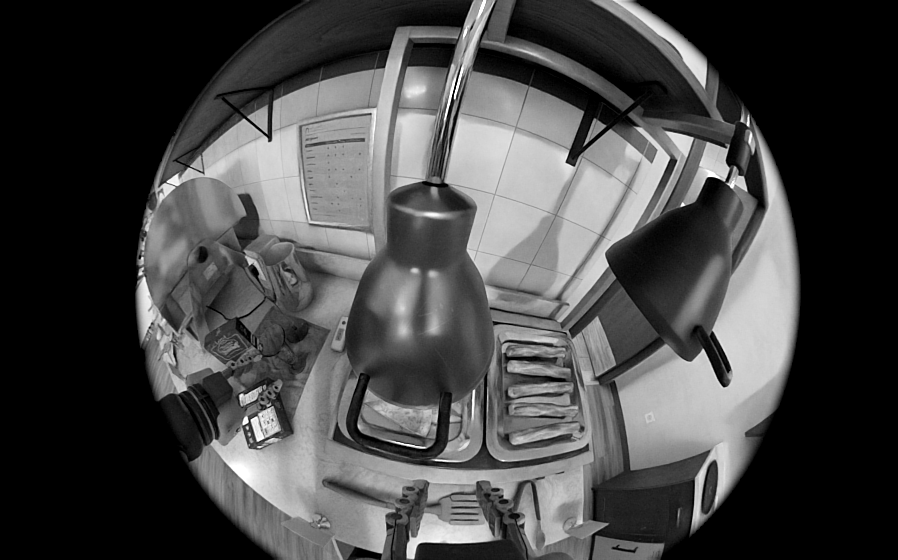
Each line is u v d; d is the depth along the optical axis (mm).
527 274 500
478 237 431
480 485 105
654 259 101
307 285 385
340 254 482
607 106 173
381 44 99
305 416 225
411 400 132
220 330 144
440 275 107
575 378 363
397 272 104
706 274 62
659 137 121
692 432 336
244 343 198
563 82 164
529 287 534
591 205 340
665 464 379
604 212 345
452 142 74
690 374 575
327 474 161
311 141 237
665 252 93
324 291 453
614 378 1255
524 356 387
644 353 977
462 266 118
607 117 191
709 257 58
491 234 423
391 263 105
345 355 354
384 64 147
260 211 342
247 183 254
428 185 88
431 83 192
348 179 322
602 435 986
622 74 66
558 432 256
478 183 340
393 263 104
